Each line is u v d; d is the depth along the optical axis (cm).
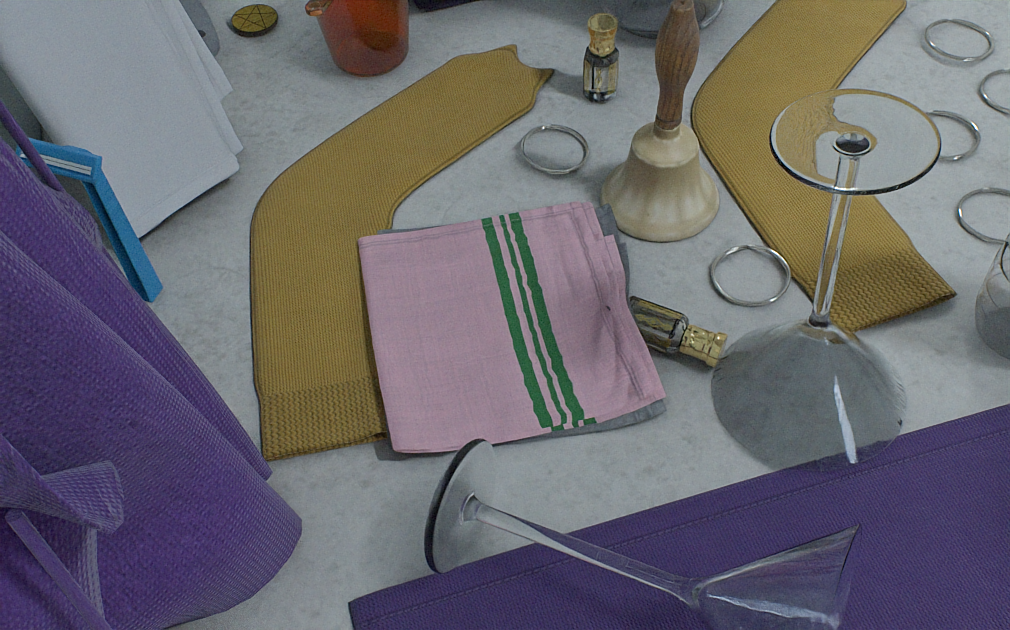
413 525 57.5
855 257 67.2
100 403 41.3
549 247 68.6
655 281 67.5
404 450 58.9
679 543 55.5
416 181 73.8
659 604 53.5
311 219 71.9
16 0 62.0
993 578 53.6
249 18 86.2
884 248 67.5
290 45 84.7
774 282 66.9
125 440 43.4
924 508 56.1
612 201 70.7
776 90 77.6
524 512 57.6
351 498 58.7
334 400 62.4
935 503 56.3
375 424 60.6
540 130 76.4
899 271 66.2
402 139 76.5
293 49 84.4
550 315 65.1
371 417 61.0
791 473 57.6
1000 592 53.2
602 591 54.1
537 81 79.8
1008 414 59.3
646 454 59.5
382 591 54.5
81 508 37.9
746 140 74.5
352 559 56.4
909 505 56.3
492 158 75.4
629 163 68.7
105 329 40.4
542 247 68.7
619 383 61.0
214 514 49.8
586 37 83.5
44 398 39.9
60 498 34.4
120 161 67.6
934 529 55.4
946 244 68.1
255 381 63.7
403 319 65.2
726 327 64.9
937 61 79.3
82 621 42.3
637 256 68.9
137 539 48.0
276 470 60.1
